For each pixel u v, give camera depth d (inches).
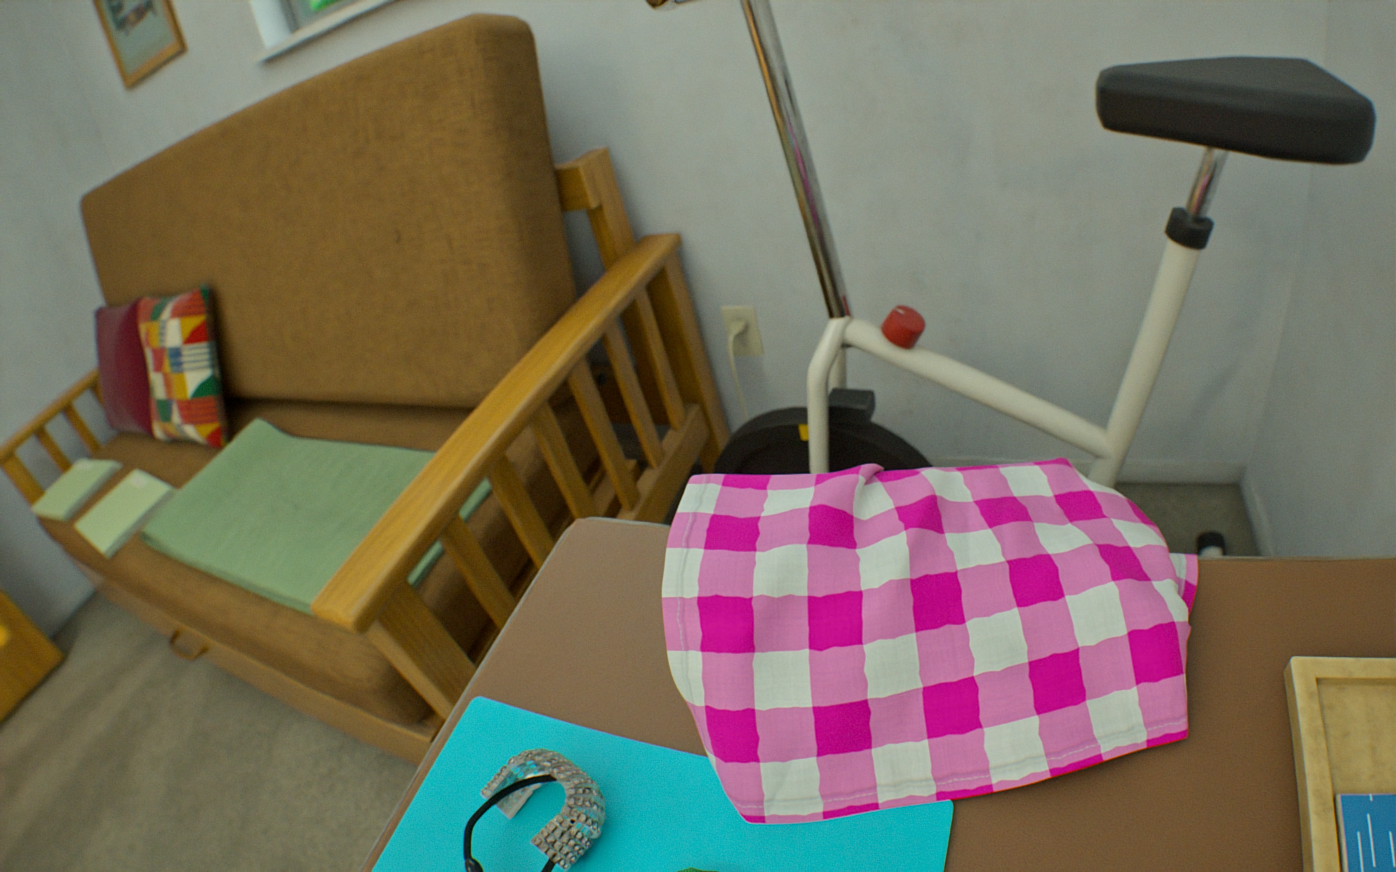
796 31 39.91
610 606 16.34
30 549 54.75
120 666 51.46
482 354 41.51
